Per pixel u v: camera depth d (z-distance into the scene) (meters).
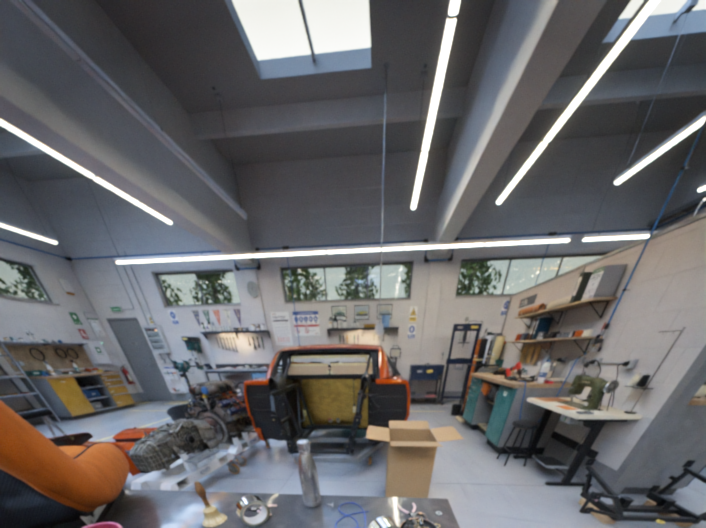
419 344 6.394
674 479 2.162
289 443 2.458
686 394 1.884
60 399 5.425
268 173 4.892
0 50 1.918
